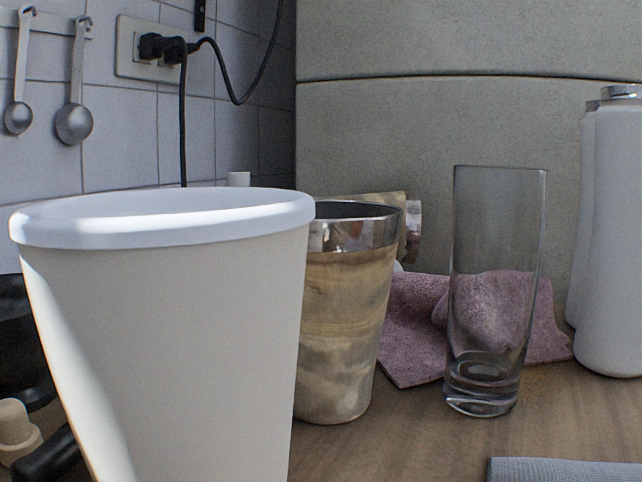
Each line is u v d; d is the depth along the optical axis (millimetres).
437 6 460
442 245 511
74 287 84
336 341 219
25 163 337
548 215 452
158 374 91
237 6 592
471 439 218
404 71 493
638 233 241
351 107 528
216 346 95
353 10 503
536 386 267
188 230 84
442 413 245
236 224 89
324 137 551
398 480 189
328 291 210
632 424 208
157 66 465
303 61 544
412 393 270
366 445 218
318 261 205
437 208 506
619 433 202
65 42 354
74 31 356
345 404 234
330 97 538
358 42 509
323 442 221
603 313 264
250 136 662
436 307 343
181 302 88
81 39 355
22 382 220
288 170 778
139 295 85
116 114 429
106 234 80
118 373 90
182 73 421
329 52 527
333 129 544
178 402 94
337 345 220
